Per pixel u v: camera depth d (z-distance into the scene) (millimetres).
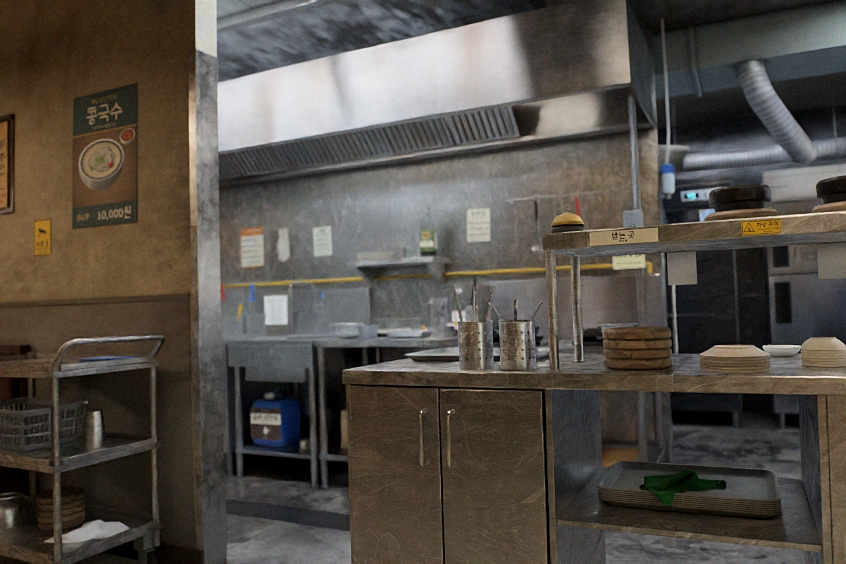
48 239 3048
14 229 3167
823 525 1385
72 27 3019
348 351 4537
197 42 2684
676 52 3890
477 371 1742
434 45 3328
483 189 4136
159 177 2743
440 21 3713
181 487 2644
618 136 3783
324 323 4568
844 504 1369
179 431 2655
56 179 3037
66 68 3029
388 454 1835
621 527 1575
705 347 5182
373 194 4481
